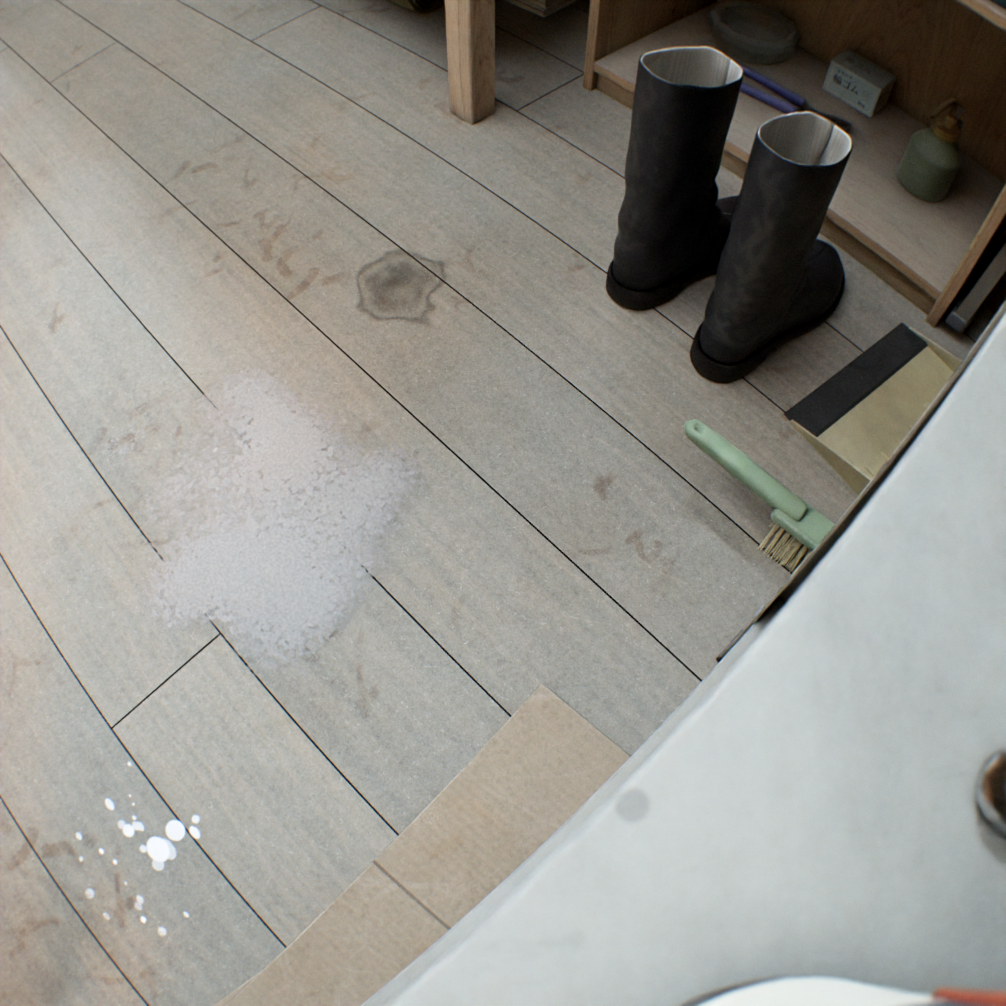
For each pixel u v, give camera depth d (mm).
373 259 997
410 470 862
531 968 184
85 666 771
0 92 1227
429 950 555
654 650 781
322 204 1043
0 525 840
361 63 1191
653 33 1142
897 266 944
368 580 810
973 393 258
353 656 780
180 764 730
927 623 222
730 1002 158
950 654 218
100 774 722
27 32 1326
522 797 698
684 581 812
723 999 163
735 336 839
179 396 911
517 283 978
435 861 673
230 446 882
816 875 192
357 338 943
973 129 1003
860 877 191
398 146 1093
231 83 1180
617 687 766
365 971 628
